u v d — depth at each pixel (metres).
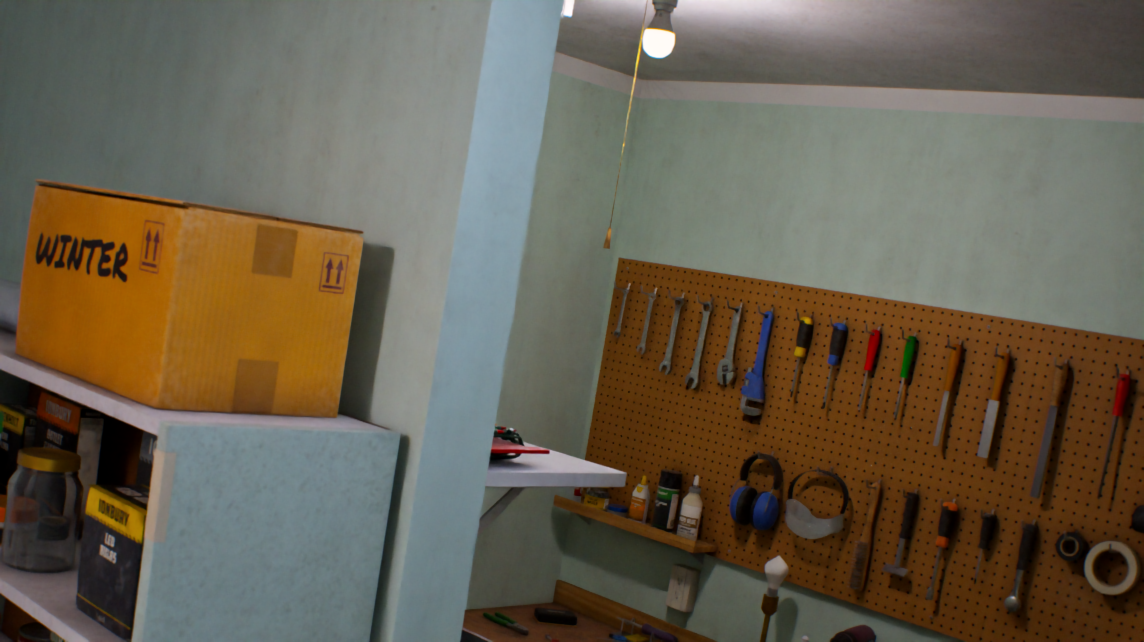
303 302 1.384
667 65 3.544
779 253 3.516
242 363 1.347
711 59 3.336
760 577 3.516
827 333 3.376
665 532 3.592
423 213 1.425
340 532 1.384
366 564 1.415
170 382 1.298
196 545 1.267
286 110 1.617
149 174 1.849
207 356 1.320
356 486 1.387
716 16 2.802
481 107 1.380
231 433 1.271
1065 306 2.957
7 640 2.056
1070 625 2.895
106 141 1.945
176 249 1.277
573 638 3.667
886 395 3.249
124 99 1.912
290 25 1.619
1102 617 2.844
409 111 1.449
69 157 2.030
